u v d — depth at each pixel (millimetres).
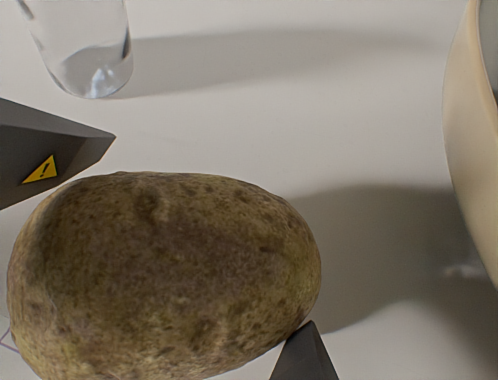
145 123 157
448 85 116
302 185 159
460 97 103
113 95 160
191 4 195
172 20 187
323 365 79
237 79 178
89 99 157
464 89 100
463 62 103
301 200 156
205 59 180
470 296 151
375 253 151
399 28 223
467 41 101
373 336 136
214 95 171
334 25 211
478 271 157
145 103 162
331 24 211
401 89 198
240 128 166
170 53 177
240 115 169
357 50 205
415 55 214
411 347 137
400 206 164
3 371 106
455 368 136
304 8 213
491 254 96
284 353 95
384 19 224
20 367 108
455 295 150
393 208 163
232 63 182
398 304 143
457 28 120
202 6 196
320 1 219
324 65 194
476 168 95
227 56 183
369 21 220
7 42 162
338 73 194
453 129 109
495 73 166
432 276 152
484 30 154
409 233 159
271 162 161
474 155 95
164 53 176
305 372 81
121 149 149
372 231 156
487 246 97
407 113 191
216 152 158
